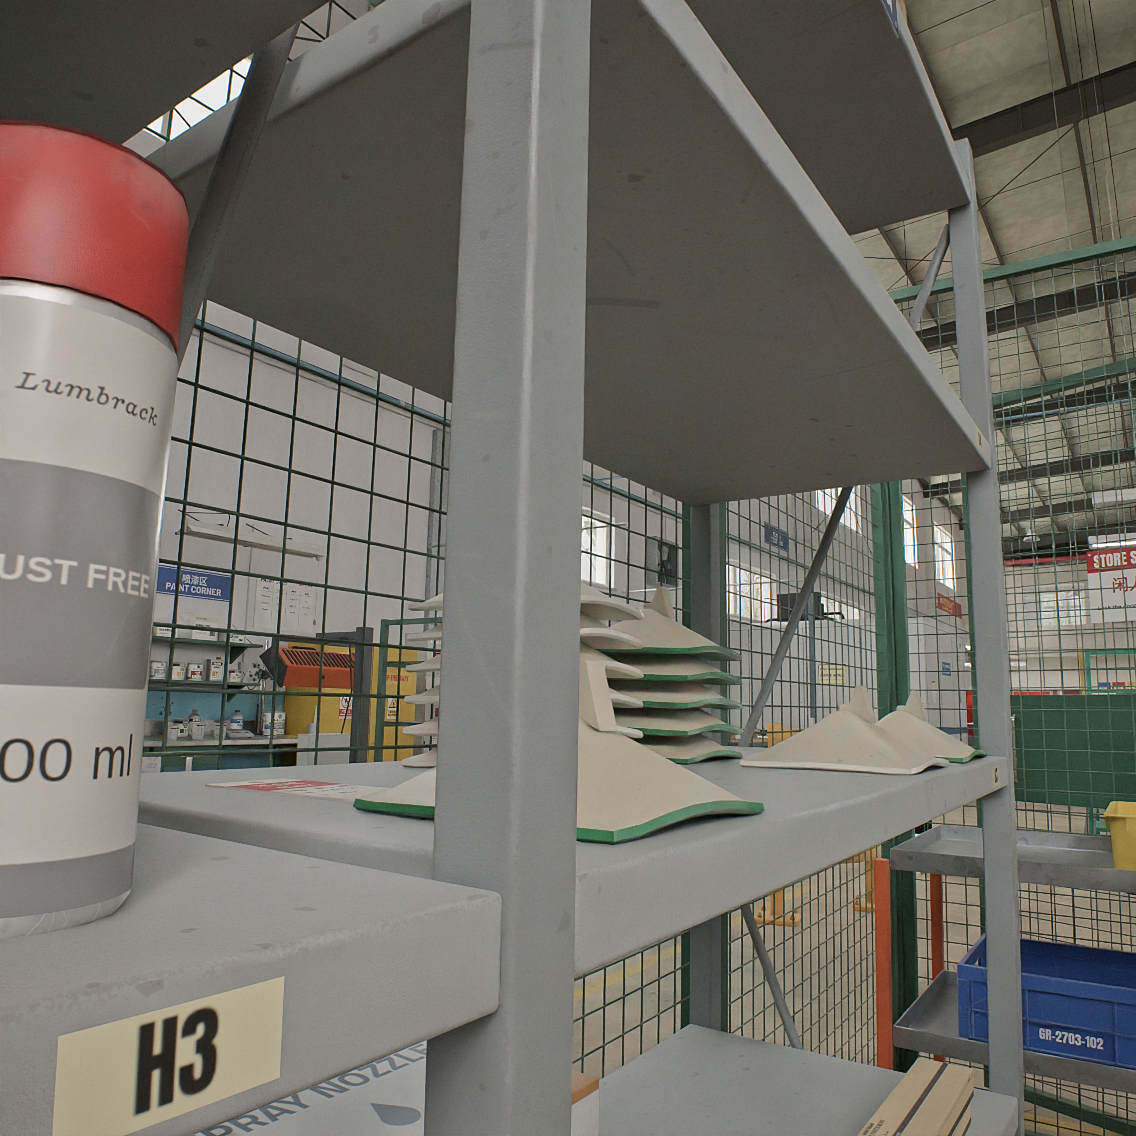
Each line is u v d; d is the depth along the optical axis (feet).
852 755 2.553
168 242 0.776
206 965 0.584
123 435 0.714
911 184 3.710
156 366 0.754
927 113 3.250
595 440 3.366
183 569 22.013
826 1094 3.288
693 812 1.280
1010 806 3.424
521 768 0.869
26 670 0.641
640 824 1.169
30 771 0.634
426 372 2.700
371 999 0.696
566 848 0.921
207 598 22.518
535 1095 0.847
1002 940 3.366
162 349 0.763
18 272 0.673
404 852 1.092
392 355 2.570
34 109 1.477
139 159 0.746
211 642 21.610
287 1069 0.625
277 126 1.531
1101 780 7.526
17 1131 0.473
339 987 0.670
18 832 0.625
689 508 4.747
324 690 23.402
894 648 7.777
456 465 0.969
